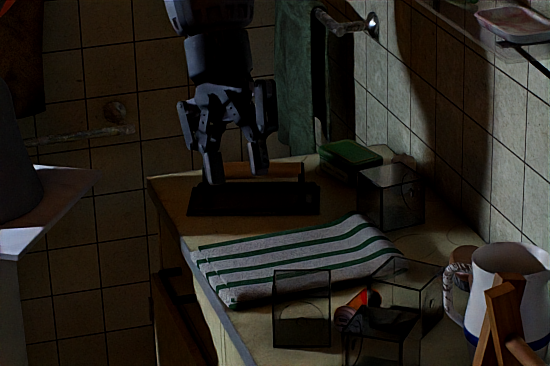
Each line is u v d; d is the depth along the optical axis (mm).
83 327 3172
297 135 2790
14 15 2770
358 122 2730
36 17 2787
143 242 3138
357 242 2169
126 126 2904
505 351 1490
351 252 2146
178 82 3026
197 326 2294
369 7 2580
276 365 1892
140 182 3084
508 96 2068
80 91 2969
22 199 2277
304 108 2741
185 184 2445
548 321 1823
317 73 2781
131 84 2997
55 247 3082
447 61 2269
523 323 1798
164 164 3085
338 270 2092
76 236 3087
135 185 3083
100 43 2944
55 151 3002
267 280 2068
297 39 2712
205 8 1646
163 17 2963
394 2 2456
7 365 2405
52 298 3124
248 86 1659
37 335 3146
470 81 2193
